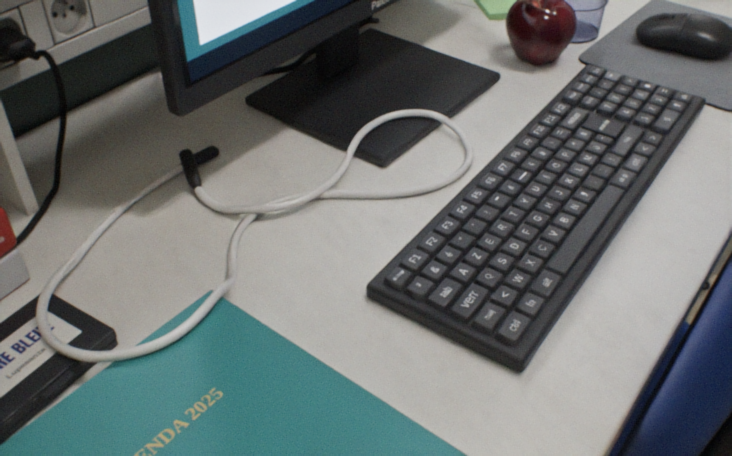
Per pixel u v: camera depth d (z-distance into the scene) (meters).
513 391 0.516
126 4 0.751
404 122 0.759
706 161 0.727
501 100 0.816
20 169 0.638
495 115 0.792
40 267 0.613
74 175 0.711
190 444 0.458
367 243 0.635
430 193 0.688
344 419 0.472
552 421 0.498
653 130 0.741
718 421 0.458
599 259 0.612
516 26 0.838
